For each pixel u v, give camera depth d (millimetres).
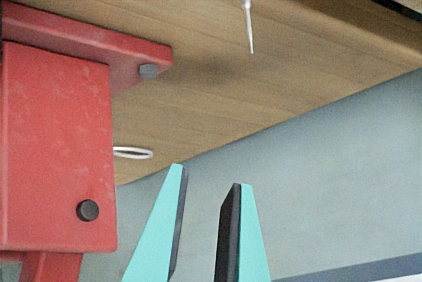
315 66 566
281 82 593
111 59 481
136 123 661
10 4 421
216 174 782
